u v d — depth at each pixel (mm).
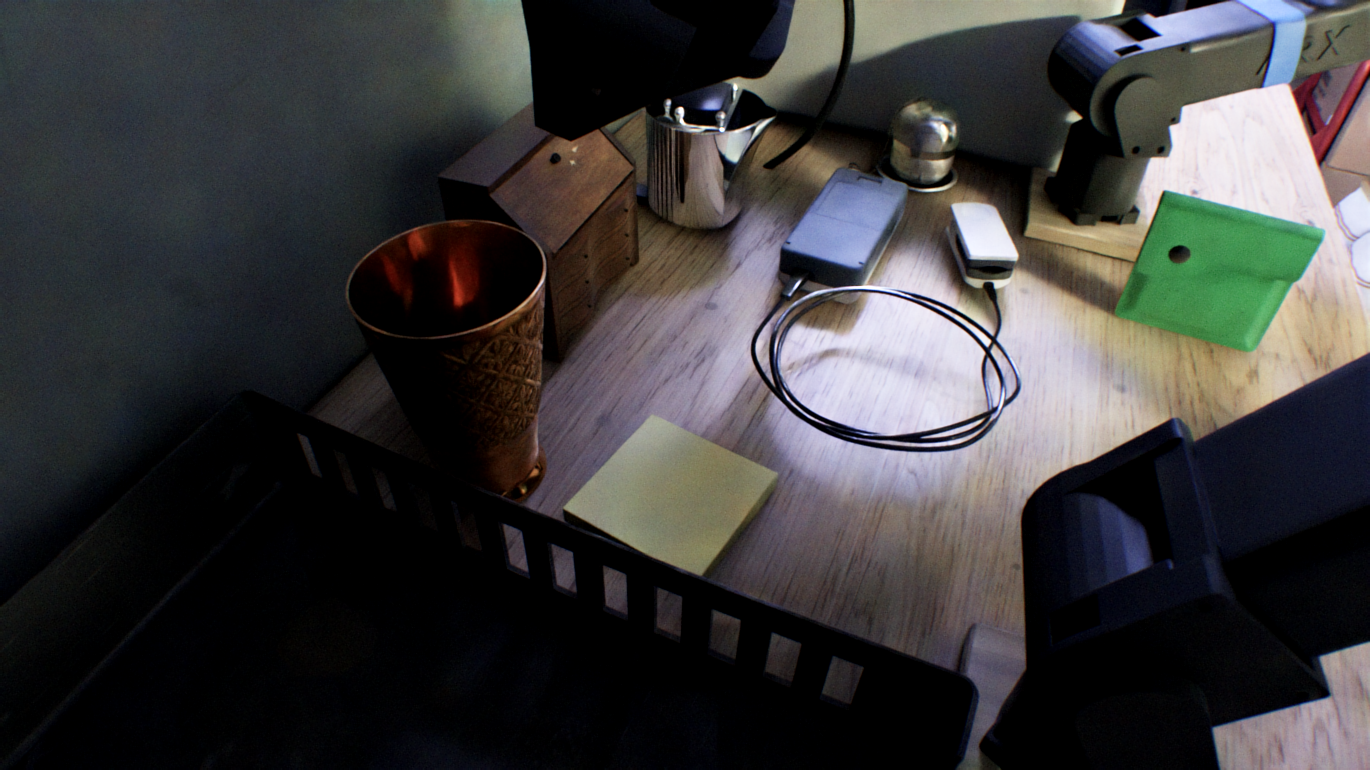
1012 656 330
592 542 316
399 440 441
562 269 453
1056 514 236
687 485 405
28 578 323
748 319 515
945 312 520
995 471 423
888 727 306
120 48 297
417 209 502
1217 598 178
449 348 318
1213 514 195
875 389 469
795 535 395
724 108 549
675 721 323
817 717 322
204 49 331
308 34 381
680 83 162
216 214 365
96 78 292
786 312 471
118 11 291
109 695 324
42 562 327
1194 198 446
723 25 128
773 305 525
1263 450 193
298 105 390
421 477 345
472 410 349
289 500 405
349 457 365
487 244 377
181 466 351
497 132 463
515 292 385
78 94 287
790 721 322
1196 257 463
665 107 546
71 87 284
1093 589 209
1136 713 200
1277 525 178
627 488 404
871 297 531
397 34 437
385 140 456
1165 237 464
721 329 508
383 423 450
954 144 608
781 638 355
